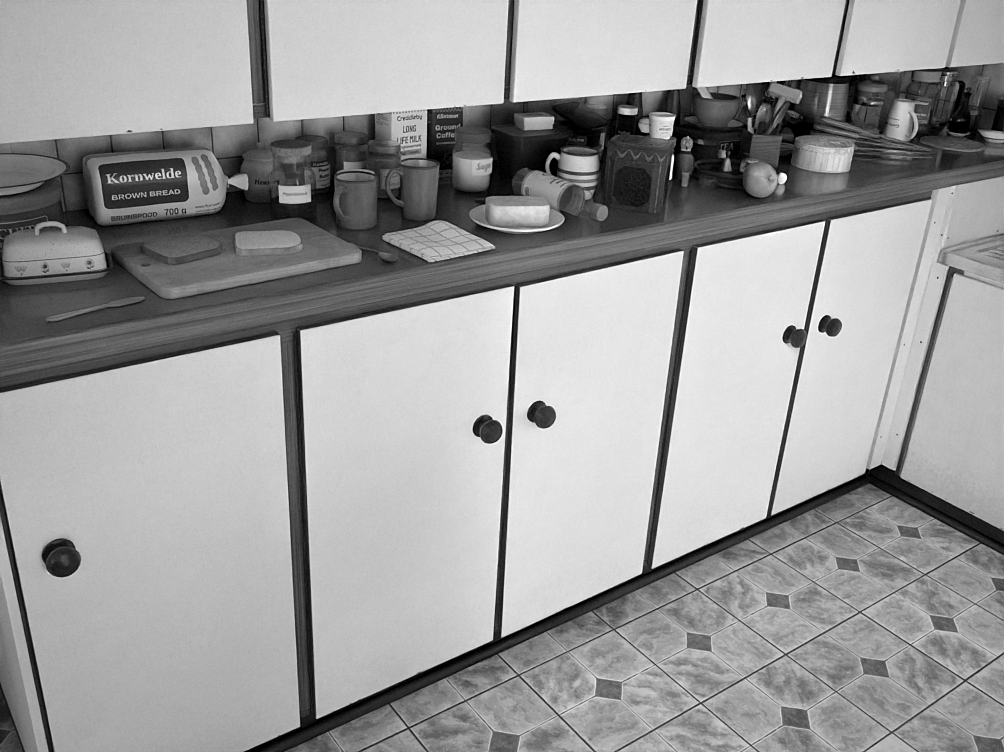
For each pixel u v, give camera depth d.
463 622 2.176
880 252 2.604
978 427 2.782
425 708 2.184
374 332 1.731
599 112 2.439
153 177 1.813
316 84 1.584
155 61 1.425
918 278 2.775
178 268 1.582
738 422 2.515
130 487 1.565
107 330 1.412
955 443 2.851
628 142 2.053
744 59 2.146
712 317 2.285
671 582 2.641
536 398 2.039
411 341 1.788
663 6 1.952
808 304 2.498
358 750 2.067
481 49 1.742
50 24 1.327
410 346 1.791
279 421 1.685
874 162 2.643
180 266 1.591
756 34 2.138
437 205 2.056
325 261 1.661
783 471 2.741
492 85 1.785
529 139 2.191
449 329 1.830
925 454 2.939
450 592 2.112
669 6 1.961
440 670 2.268
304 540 1.834
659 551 2.527
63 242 1.542
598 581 2.419
